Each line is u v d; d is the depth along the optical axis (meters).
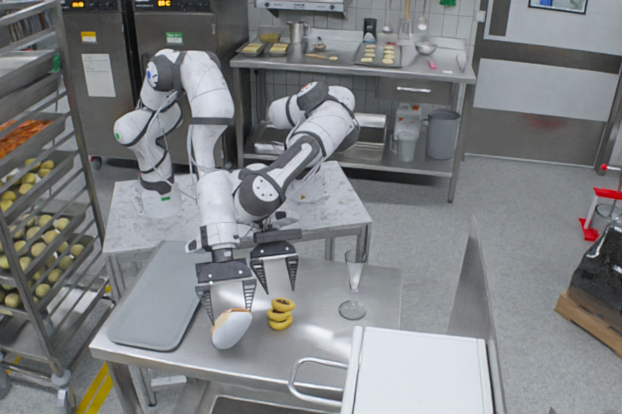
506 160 4.115
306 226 1.773
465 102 3.136
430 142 3.549
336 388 1.147
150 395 2.011
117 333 1.264
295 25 3.570
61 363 2.219
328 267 1.528
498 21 3.570
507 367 2.272
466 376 0.404
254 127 4.131
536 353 2.342
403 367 0.413
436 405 0.380
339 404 0.578
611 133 3.735
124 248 1.638
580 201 3.575
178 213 1.826
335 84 3.930
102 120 3.481
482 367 0.412
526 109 3.871
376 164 3.491
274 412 1.785
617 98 3.639
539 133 3.948
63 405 1.880
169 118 1.647
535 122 3.909
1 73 1.756
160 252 1.544
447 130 3.448
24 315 1.784
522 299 2.676
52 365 1.855
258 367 1.195
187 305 1.367
